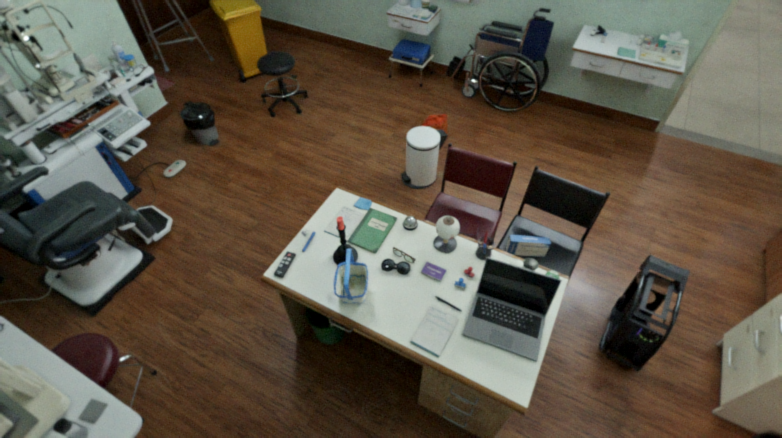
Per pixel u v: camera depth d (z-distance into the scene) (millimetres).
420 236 2269
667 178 3554
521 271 1870
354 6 4556
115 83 3250
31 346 1834
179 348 2683
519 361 1831
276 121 4133
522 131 3974
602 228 3232
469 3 3859
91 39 3350
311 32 5067
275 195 3508
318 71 4684
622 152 3766
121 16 3487
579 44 3399
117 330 2769
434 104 4264
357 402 2457
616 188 3492
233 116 4195
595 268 3006
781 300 2159
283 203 3450
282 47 5026
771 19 5240
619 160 3702
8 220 2351
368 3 4451
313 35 5084
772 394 2058
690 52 3380
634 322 2326
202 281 2994
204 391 2512
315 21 4944
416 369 2573
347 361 2611
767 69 4551
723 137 3870
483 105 4239
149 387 2533
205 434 2364
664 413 2393
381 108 4237
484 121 4078
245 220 3343
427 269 2118
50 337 2746
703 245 3116
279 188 3558
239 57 4396
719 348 2625
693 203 3375
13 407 1614
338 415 2414
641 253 3081
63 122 3017
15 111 2620
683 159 3696
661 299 2570
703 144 3814
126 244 2875
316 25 4978
